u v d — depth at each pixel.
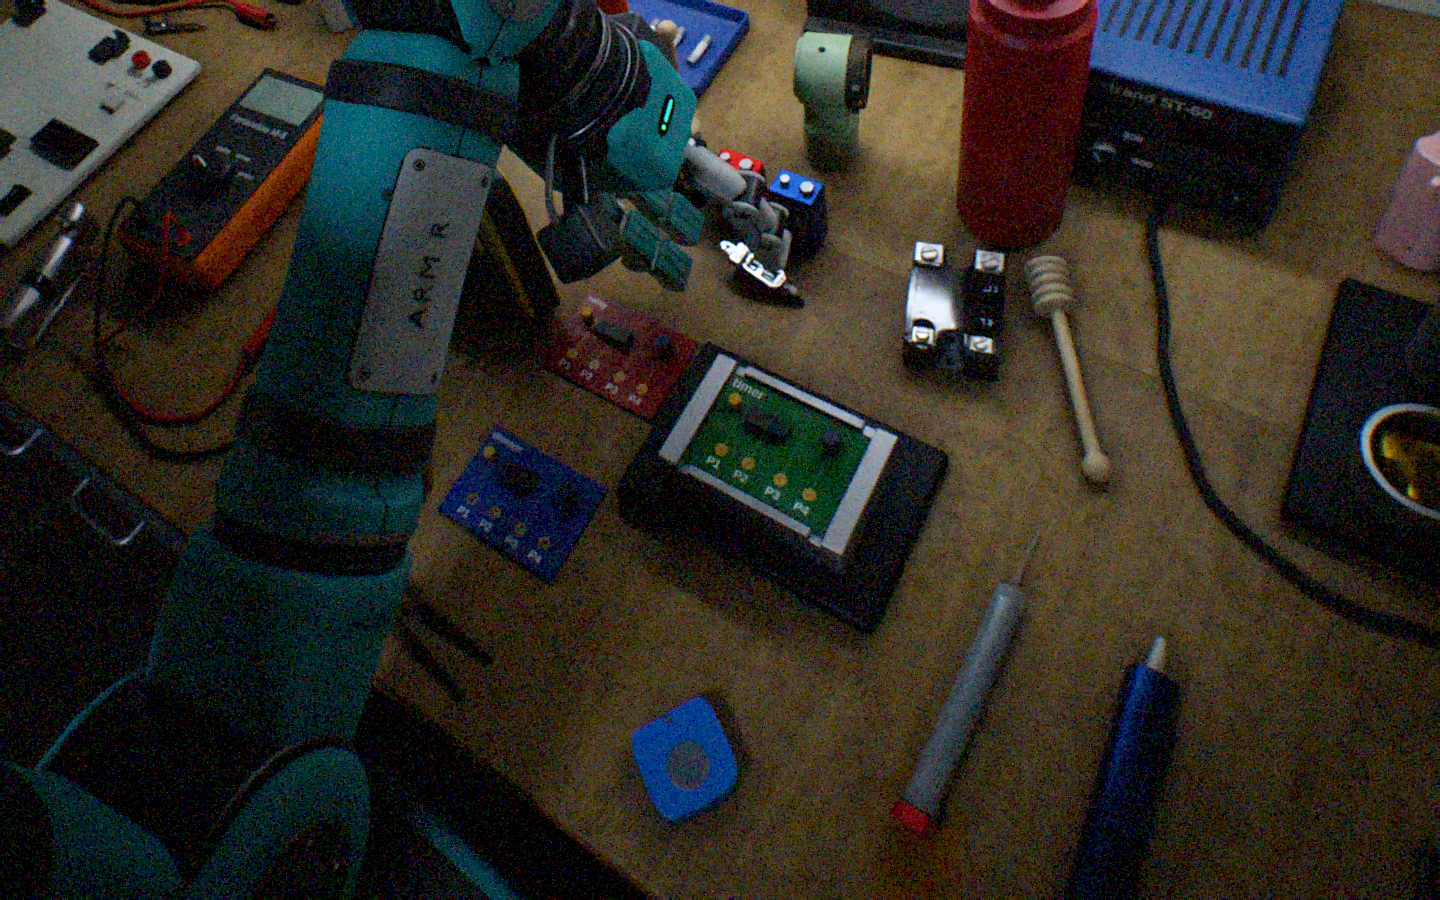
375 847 0.985
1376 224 0.573
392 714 1.303
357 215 0.389
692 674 0.487
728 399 0.539
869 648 0.481
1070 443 0.525
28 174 0.770
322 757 0.361
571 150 0.463
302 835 0.348
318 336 0.383
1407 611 0.454
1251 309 0.554
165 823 0.332
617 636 0.503
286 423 0.376
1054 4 0.491
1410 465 0.462
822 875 0.430
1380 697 0.436
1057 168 0.558
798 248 0.627
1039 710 0.454
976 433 0.537
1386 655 0.445
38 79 0.841
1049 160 0.550
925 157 0.655
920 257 0.581
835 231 0.631
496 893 0.946
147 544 1.507
